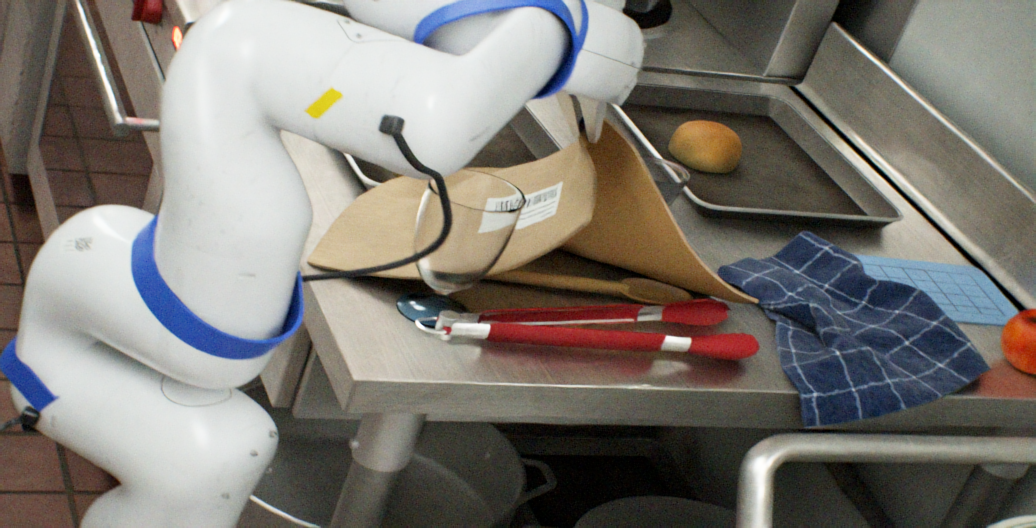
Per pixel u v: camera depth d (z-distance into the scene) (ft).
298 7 3.664
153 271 3.732
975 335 6.254
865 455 5.347
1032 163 6.844
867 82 7.583
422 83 3.532
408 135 3.534
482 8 3.734
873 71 7.550
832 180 7.158
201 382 3.842
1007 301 6.534
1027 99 6.895
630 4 5.253
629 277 6.059
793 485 8.141
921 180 7.206
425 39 3.848
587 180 5.536
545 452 8.554
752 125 7.479
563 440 8.581
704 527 7.414
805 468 8.065
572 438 8.596
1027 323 6.012
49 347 4.014
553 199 5.669
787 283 6.119
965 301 6.456
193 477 3.922
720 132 6.939
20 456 9.034
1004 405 5.923
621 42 4.503
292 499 7.855
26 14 10.543
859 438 5.353
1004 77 7.024
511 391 5.323
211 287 3.681
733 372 5.654
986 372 6.032
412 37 3.861
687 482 8.478
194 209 3.596
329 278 3.920
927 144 7.187
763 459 5.227
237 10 3.634
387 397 5.212
